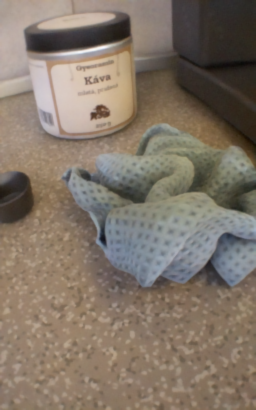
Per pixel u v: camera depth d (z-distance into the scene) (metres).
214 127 0.323
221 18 0.300
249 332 0.162
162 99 0.380
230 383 0.142
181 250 0.155
